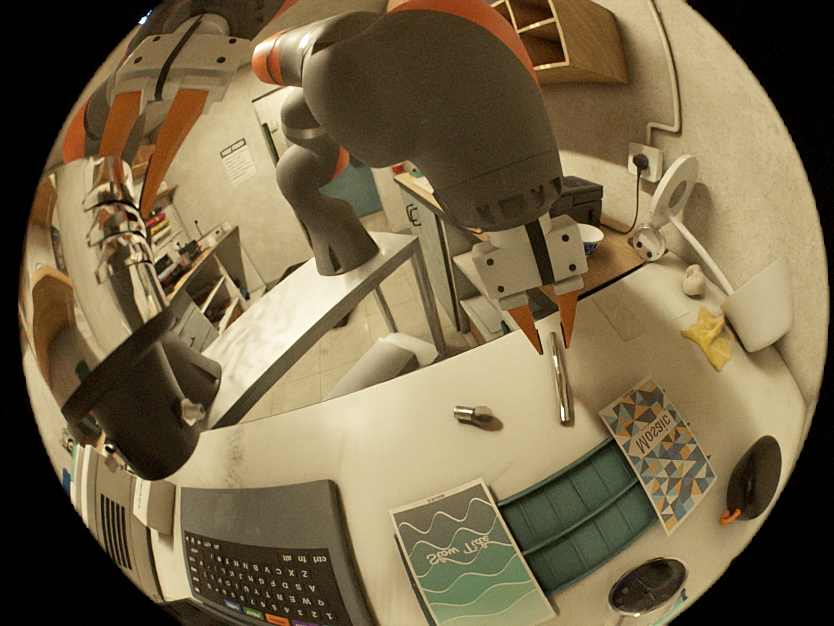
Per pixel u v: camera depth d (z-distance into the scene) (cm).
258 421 31.7
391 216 256.4
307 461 26.0
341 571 13.7
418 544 16.1
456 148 12.7
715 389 16.8
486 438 25.0
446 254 111.4
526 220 16.0
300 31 15.0
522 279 20.2
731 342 19.2
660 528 9.3
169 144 5.7
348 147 13.9
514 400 27.7
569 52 22.8
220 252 210.6
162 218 138.9
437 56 8.2
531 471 20.8
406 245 84.1
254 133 158.2
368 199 365.2
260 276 246.8
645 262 40.1
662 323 28.4
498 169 12.8
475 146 12.2
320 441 28.2
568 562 11.5
